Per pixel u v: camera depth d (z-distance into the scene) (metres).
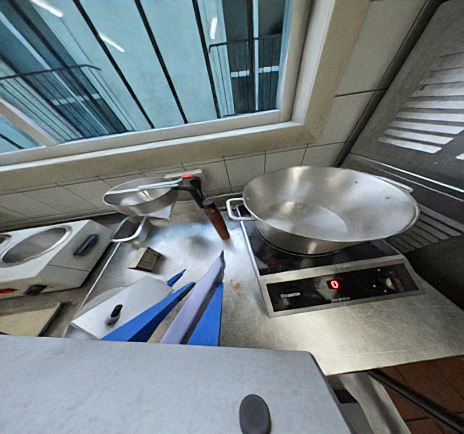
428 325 0.269
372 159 0.422
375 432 0.525
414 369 0.704
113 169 0.439
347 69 0.314
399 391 0.489
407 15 0.261
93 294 0.398
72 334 0.122
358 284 0.282
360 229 0.309
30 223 0.611
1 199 0.488
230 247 0.467
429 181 0.314
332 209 0.408
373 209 0.298
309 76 0.329
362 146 0.436
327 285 0.284
